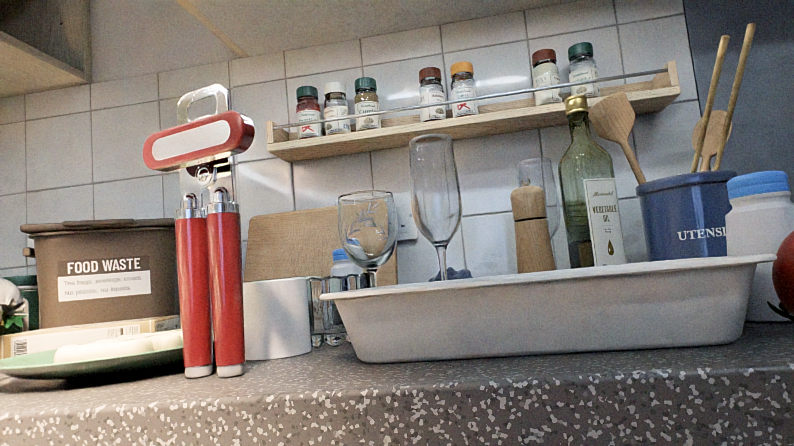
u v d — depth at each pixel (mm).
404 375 288
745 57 577
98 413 285
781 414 231
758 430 232
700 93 829
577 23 873
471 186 876
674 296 289
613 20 864
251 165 947
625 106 719
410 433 257
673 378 239
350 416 262
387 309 326
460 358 323
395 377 285
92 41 1039
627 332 298
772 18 822
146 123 993
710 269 283
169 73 996
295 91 946
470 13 885
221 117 328
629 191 833
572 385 246
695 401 237
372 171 909
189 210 358
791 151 799
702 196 610
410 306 322
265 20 845
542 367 274
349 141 833
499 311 311
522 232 682
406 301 322
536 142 865
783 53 814
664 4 853
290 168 933
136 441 280
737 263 272
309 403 266
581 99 709
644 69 848
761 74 817
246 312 420
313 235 866
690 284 286
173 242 792
